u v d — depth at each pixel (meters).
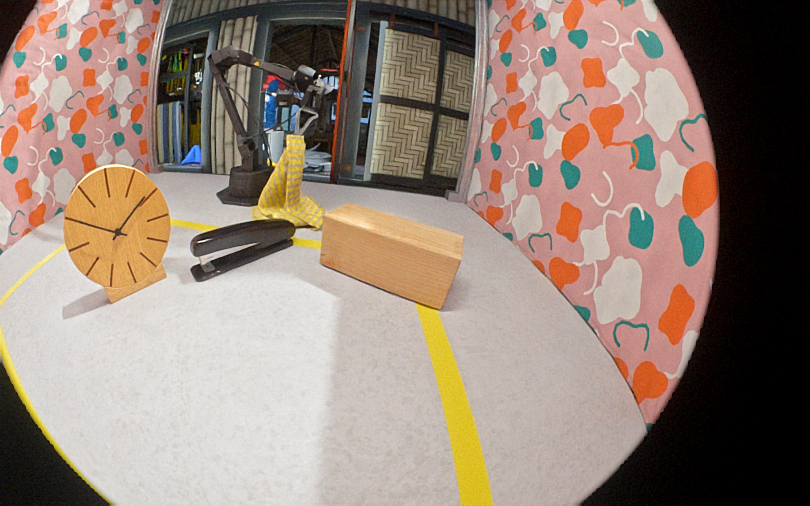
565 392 0.123
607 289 0.194
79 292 0.171
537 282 0.349
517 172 0.517
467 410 0.146
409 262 0.293
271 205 0.537
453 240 0.305
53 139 0.263
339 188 0.815
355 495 0.076
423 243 0.286
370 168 1.410
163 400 0.116
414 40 1.088
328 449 0.117
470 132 0.723
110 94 0.479
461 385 0.176
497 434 0.111
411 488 0.079
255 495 0.063
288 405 0.154
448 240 0.303
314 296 0.302
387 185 1.457
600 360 0.137
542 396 0.133
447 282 0.273
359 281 0.344
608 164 0.213
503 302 0.301
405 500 0.068
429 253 0.276
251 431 0.121
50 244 0.213
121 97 0.545
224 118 1.365
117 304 0.194
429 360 0.212
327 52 5.414
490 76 0.614
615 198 0.199
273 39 3.305
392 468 0.100
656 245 0.097
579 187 0.294
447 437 0.122
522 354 0.200
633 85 0.106
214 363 0.177
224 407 0.135
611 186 0.209
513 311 0.279
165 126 1.668
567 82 0.286
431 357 0.215
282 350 0.213
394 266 0.306
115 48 0.400
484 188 0.695
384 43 1.110
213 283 0.291
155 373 0.138
